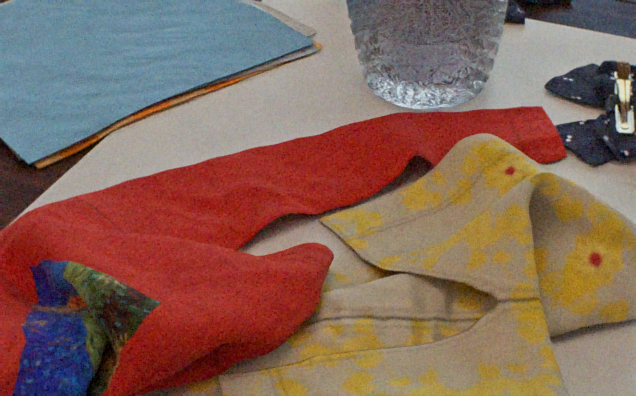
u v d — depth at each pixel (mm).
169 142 624
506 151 565
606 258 494
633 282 496
